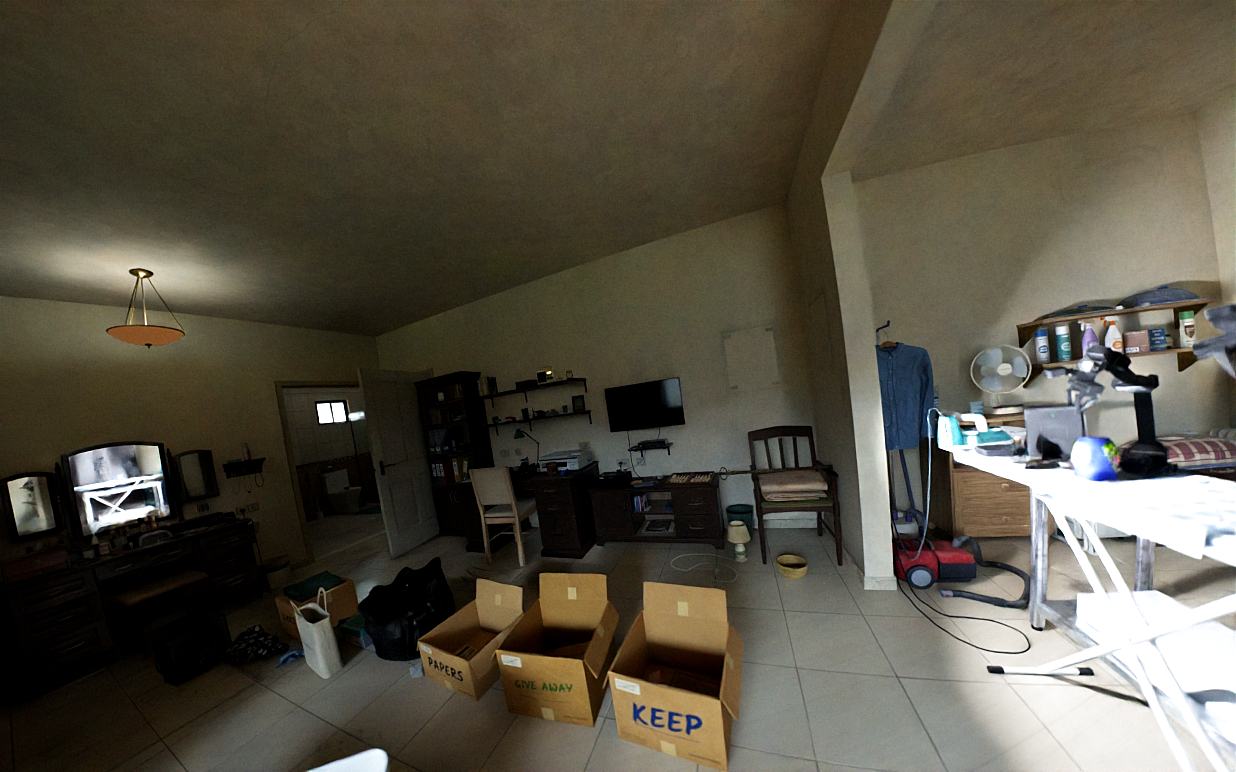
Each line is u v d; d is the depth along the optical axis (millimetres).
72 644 1688
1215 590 1151
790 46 1241
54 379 1937
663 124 1611
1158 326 1720
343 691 1546
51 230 1378
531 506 2957
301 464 5441
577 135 1613
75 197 1252
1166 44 1117
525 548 3116
